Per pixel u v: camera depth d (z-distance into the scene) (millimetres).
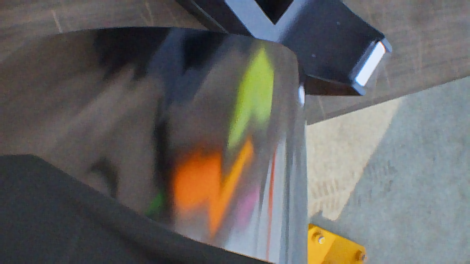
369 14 335
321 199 1463
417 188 1657
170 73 130
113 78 126
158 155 96
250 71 137
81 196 63
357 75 264
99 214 58
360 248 1513
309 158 1427
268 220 85
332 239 1456
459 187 1771
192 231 78
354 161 1508
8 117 108
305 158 116
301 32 271
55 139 98
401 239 1647
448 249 1783
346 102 333
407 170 1623
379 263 1610
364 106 341
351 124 1487
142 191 85
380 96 347
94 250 54
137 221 56
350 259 1499
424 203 1683
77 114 108
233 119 112
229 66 138
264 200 89
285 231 85
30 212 61
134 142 99
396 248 1641
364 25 273
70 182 67
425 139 1650
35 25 237
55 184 67
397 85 354
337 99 329
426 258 1725
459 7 380
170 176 90
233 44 154
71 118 106
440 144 1691
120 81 124
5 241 56
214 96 121
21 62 144
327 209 1478
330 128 1451
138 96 117
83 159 92
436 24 368
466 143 1764
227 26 260
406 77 357
